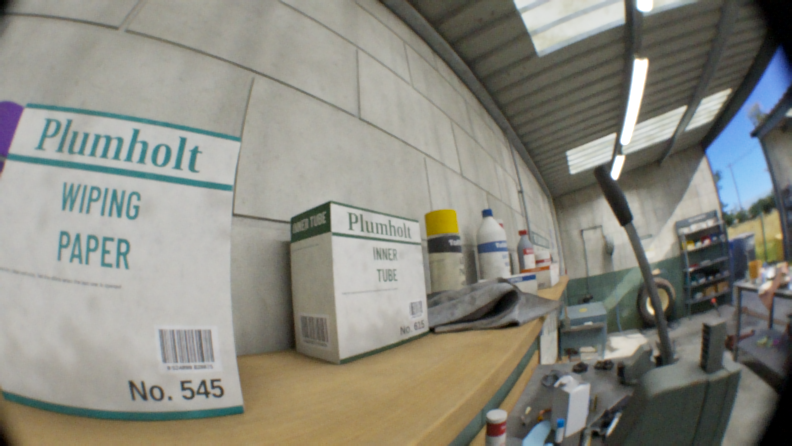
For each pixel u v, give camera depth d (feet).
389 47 2.202
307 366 0.726
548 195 10.409
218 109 0.928
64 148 0.218
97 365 0.211
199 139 0.434
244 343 0.842
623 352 7.782
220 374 0.371
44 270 0.171
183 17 0.775
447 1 3.161
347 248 0.879
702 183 7.339
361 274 0.902
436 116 2.573
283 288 1.028
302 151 1.243
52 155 0.197
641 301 9.012
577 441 1.551
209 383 0.351
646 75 4.100
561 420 1.728
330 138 1.403
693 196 7.859
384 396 0.490
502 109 6.120
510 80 5.031
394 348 0.929
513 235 3.954
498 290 1.108
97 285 0.251
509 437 2.087
